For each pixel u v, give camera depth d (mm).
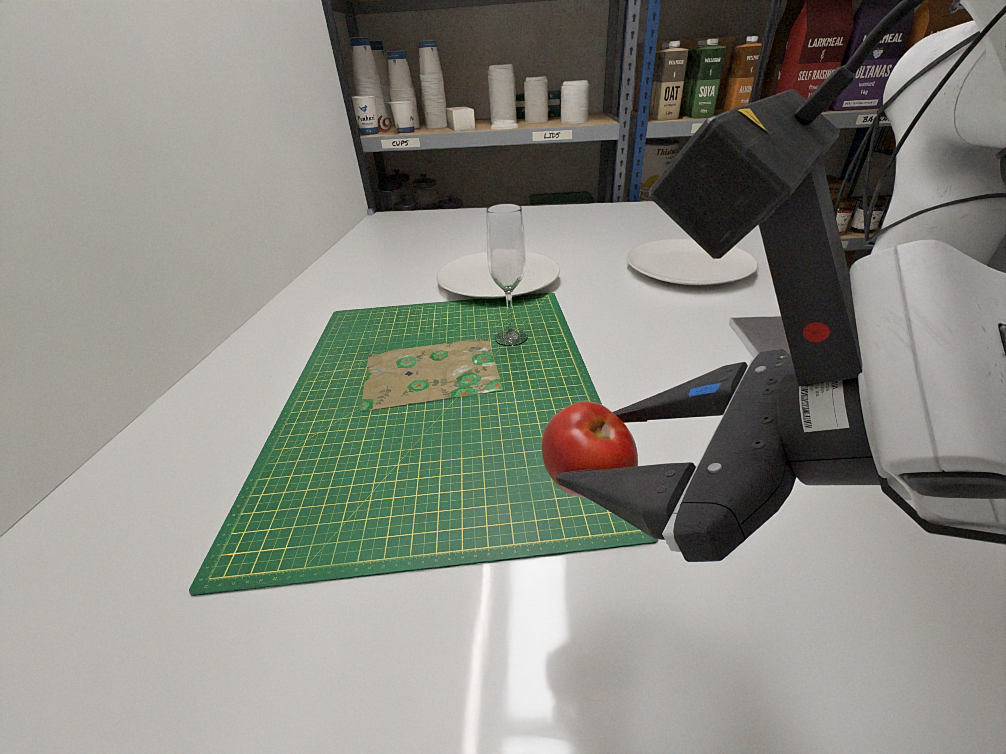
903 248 123
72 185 560
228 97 844
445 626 380
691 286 917
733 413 223
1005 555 407
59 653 378
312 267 1124
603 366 692
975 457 104
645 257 1033
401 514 475
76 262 563
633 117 1648
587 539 439
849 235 1639
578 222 1327
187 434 608
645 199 1623
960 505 138
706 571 409
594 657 354
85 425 572
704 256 1024
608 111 1777
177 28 726
